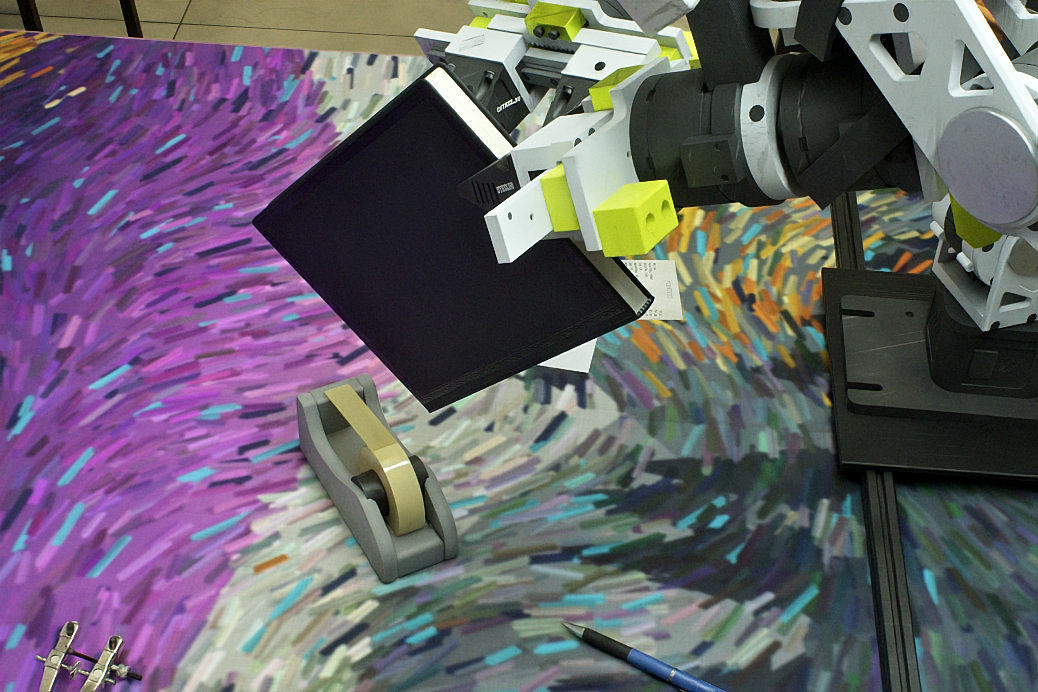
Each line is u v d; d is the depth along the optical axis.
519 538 1.137
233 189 1.442
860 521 1.157
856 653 1.068
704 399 1.250
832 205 1.433
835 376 1.234
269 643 1.062
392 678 1.043
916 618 1.091
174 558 1.115
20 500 1.152
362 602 1.090
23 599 1.084
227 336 1.291
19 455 1.186
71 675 1.022
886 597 1.078
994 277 1.132
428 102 0.728
